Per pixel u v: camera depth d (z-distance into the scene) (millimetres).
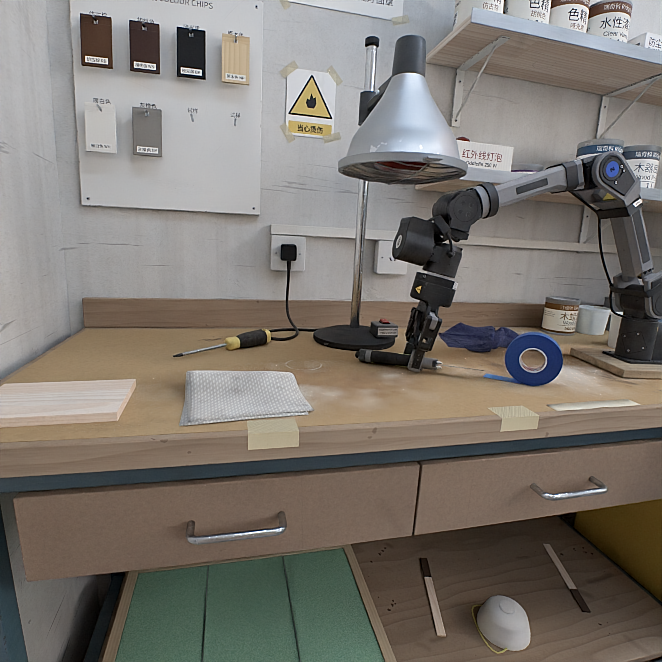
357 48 972
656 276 747
